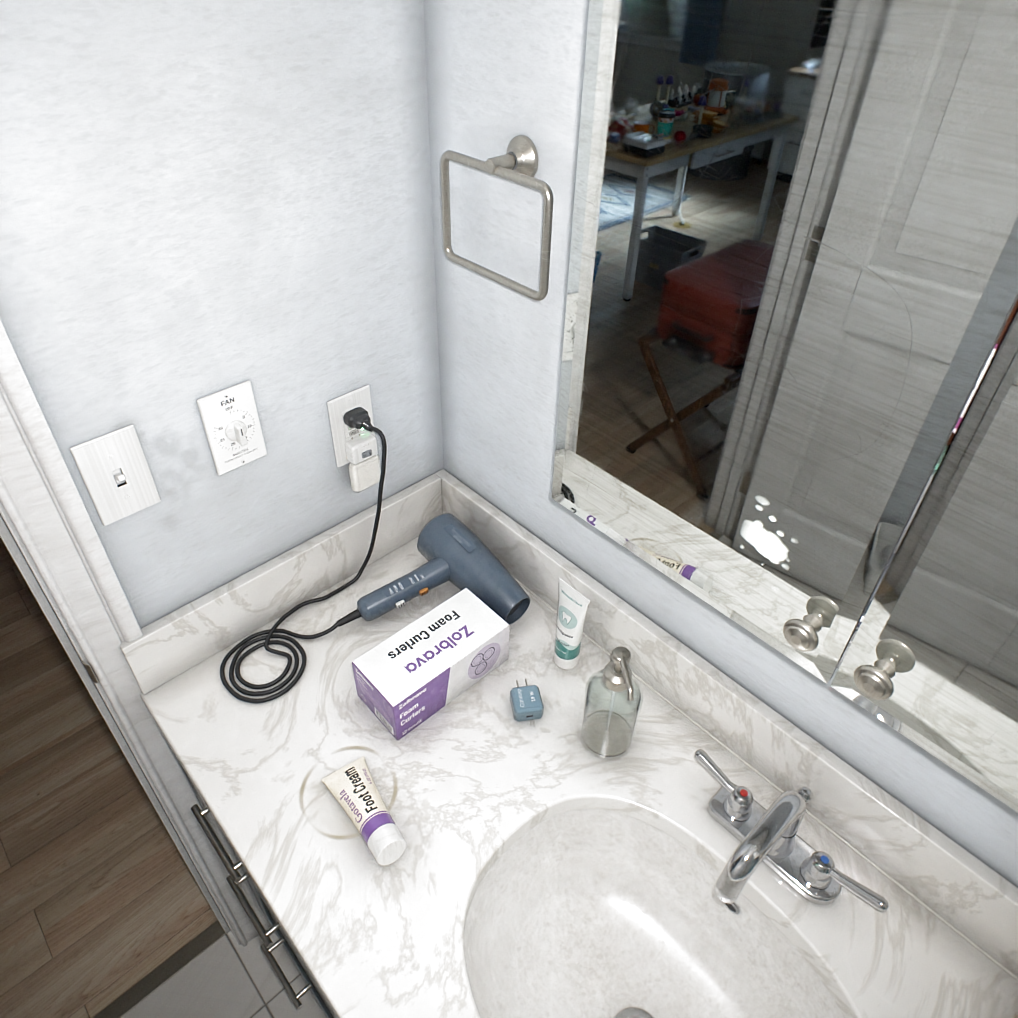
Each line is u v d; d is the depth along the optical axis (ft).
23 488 2.544
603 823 3.076
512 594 3.557
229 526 3.273
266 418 3.133
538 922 3.027
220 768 3.041
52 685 6.688
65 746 6.218
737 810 2.820
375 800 2.838
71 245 2.314
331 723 3.209
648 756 3.100
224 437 3.014
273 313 2.917
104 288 2.441
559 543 3.564
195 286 2.649
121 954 5.010
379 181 2.961
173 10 2.202
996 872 2.430
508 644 3.412
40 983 4.874
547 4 2.331
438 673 3.122
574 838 3.114
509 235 2.912
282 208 2.734
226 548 3.320
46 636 7.123
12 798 5.861
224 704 3.279
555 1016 2.815
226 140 2.483
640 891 3.097
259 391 3.045
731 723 3.044
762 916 2.741
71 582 2.840
